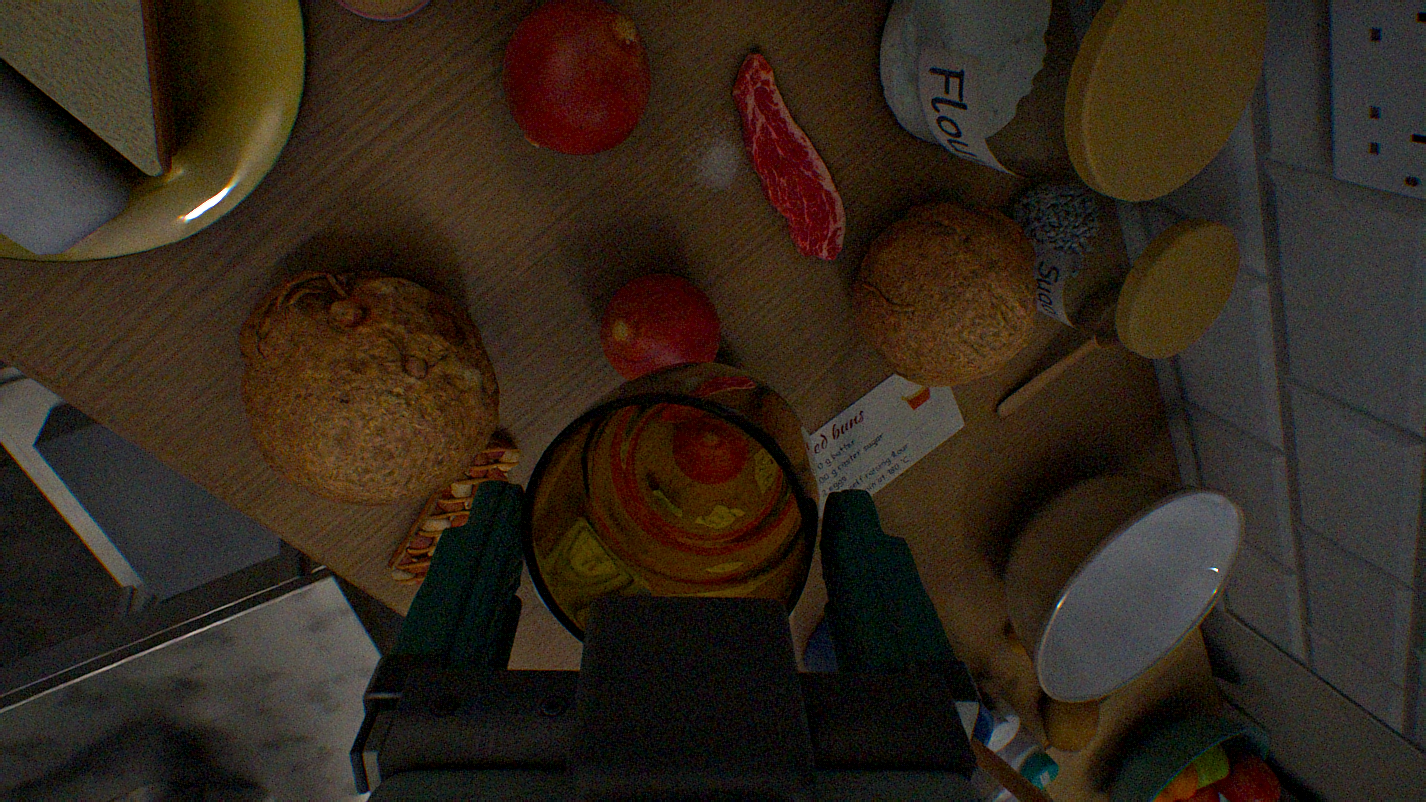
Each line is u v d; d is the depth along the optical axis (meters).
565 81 0.372
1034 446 0.760
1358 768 1.082
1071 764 1.155
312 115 0.397
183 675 0.596
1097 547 0.664
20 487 1.252
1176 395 0.790
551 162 0.455
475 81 0.420
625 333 0.450
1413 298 0.487
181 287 0.408
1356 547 0.716
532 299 0.488
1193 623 0.806
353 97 0.401
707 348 0.474
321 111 0.398
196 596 0.619
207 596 0.617
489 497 0.209
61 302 0.390
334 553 0.511
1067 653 0.812
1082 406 0.762
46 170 0.319
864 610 0.180
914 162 0.556
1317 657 0.932
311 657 0.634
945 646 0.170
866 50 0.503
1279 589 0.894
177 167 0.370
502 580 0.183
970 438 0.716
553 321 0.500
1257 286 0.593
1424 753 0.882
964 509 0.760
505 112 0.433
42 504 1.276
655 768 0.102
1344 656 0.879
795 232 0.529
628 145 0.469
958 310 0.492
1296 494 0.740
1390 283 0.493
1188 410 0.795
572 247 0.483
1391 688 0.842
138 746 0.607
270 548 1.198
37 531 1.292
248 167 0.380
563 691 0.140
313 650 0.632
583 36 0.367
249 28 0.356
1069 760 1.146
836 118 0.516
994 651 0.902
